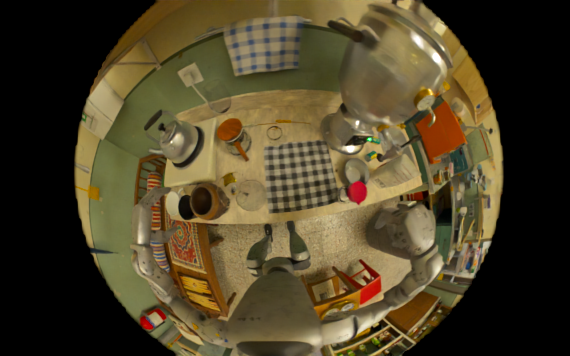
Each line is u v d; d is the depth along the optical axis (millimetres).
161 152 281
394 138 604
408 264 955
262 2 89
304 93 439
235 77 331
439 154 342
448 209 590
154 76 158
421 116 497
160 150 277
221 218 368
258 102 460
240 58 219
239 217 374
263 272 390
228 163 424
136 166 531
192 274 573
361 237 1131
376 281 619
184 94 314
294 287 232
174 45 110
